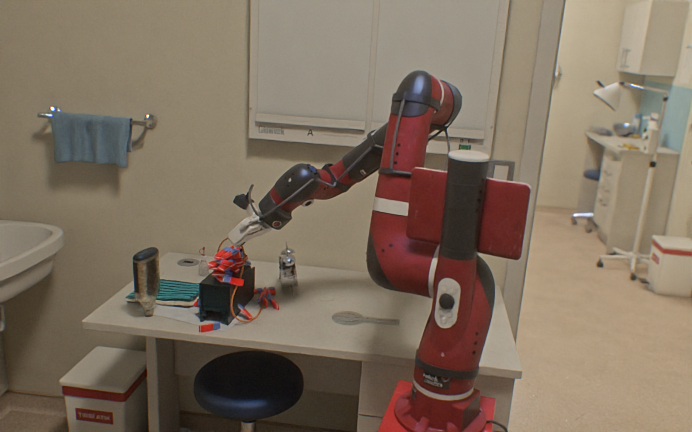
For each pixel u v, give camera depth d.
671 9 4.840
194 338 1.703
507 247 1.297
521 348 3.363
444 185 1.325
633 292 4.254
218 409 1.813
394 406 1.446
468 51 1.933
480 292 1.353
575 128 5.860
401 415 1.410
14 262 1.889
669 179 4.789
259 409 1.811
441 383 1.344
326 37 1.971
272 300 1.894
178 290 1.894
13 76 2.193
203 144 2.179
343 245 2.219
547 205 6.086
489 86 1.955
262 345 1.684
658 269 4.214
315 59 1.994
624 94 5.727
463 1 1.895
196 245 2.286
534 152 2.041
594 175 5.499
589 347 3.424
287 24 1.975
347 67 1.989
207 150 2.183
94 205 2.291
